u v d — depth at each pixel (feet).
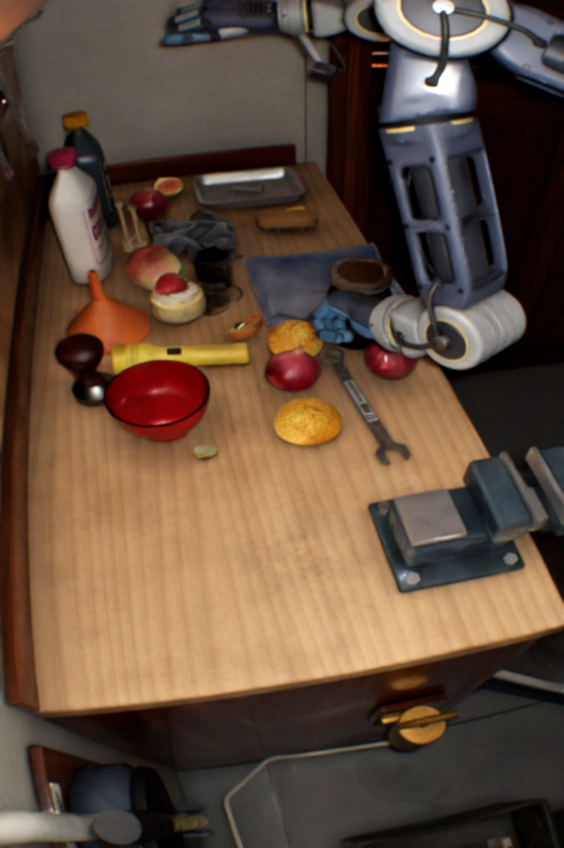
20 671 1.822
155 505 2.409
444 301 1.826
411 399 2.741
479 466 2.113
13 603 1.969
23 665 1.864
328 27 1.994
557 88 1.370
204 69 3.584
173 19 2.002
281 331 2.869
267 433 2.630
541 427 6.347
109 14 3.080
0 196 2.733
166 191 3.845
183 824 1.678
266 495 2.434
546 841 3.167
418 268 1.823
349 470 2.505
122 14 3.102
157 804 1.883
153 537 2.319
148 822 1.229
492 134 4.643
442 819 3.702
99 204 3.124
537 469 2.134
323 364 2.880
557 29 1.246
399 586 2.144
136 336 2.985
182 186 3.867
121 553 2.275
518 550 2.259
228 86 3.726
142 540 2.310
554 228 5.572
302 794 4.126
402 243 5.509
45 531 2.334
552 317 6.660
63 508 2.401
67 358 2.492
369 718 3.128
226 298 3.197
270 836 3.892
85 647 2.036
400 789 4.130
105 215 3.562
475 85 1.427
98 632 2.073
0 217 2.707
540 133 4.675
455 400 2.735
